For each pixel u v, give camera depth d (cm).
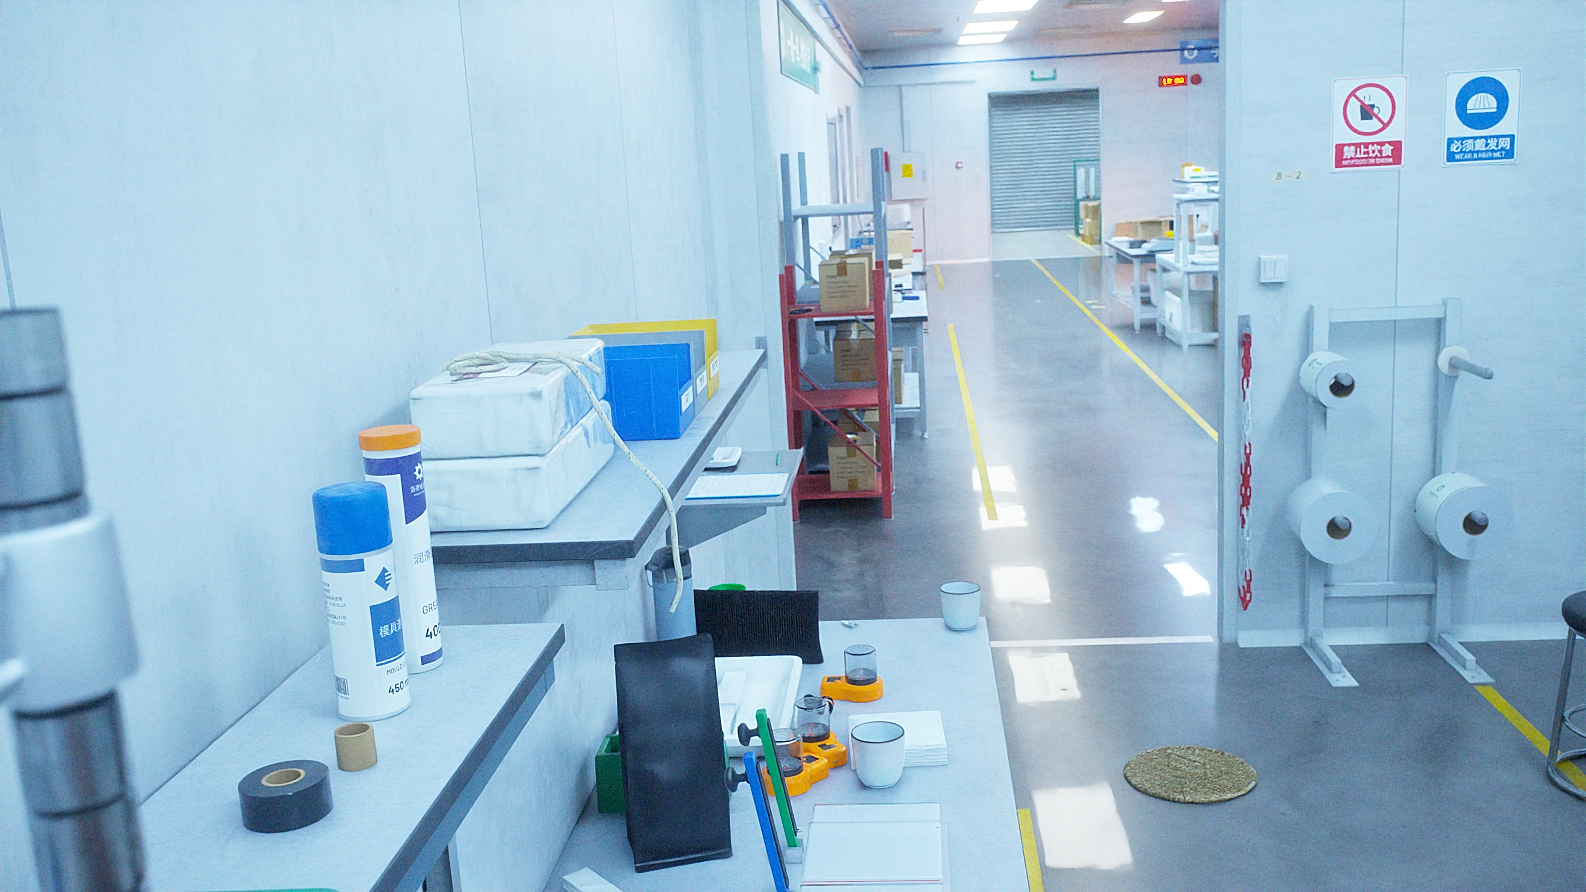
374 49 182.9
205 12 139.0
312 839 105.5
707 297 467.5
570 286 282.1
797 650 291.2
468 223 218.8
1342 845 358.5
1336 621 498.0
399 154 190.4
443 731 124.3
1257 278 476.6
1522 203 465.5
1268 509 491.9
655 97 385.4
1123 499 705.0
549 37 273.1
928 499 726.4
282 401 152.6
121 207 122.9
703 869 210.6
